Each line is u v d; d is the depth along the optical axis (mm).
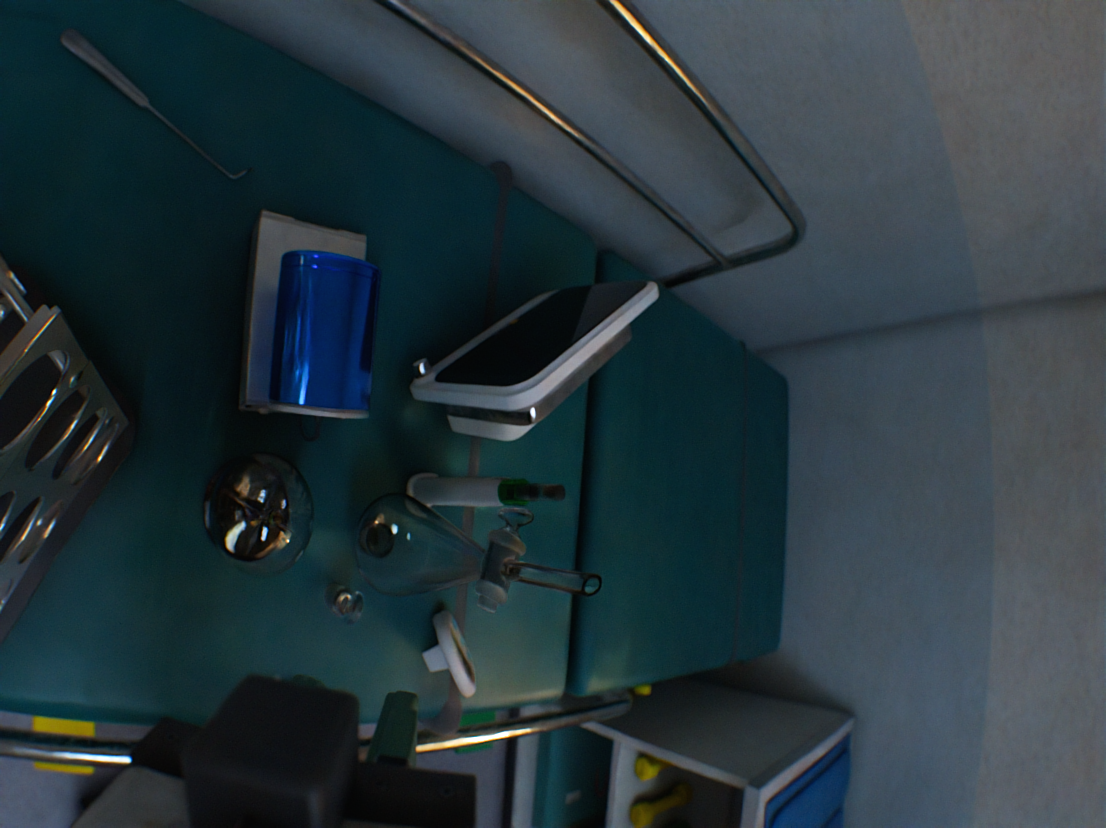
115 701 323
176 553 372
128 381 353
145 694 341
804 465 1352
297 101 461
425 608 532
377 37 614
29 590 273
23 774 581
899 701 1047
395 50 636
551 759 1199
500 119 758
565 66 649
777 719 1102
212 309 405
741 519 1008
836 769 968
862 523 1204
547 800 1182
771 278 1106
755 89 634
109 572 332
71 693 299
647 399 815
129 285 355
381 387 516
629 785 1010
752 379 1080
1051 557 848
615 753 1003
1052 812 723
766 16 525
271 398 354
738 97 654
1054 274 825
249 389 386
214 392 404
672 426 858
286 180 454
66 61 306
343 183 495
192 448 388
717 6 527
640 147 785
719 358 985
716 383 970
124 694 329
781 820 762
